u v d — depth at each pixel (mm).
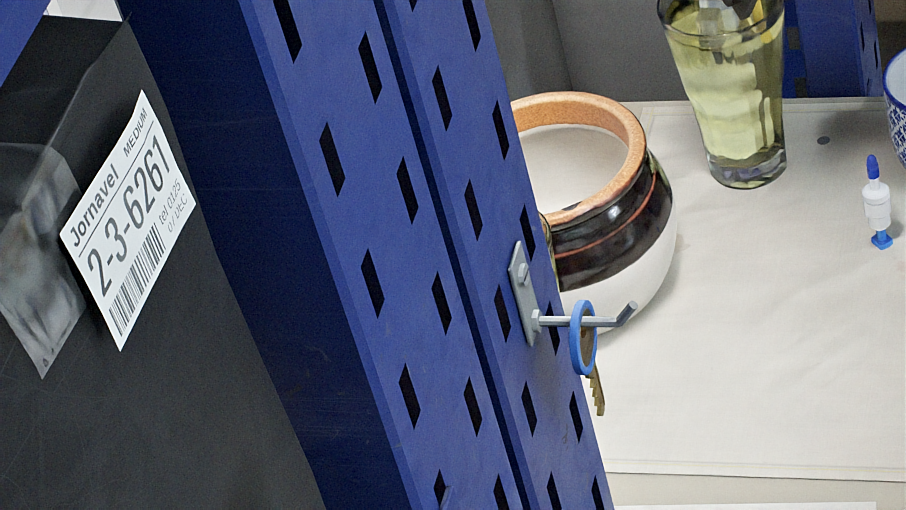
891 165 1597
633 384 1494
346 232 697
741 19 1474
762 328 1507
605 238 1471
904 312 1490
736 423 1449
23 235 548
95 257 563
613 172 1588
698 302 1537
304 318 709
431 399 771
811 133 1640
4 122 564
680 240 1587
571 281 1474
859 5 1640
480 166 820
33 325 548
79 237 557
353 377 722
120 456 582
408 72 753
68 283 559
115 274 571
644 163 1484
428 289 767
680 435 1452
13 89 571
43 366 550
